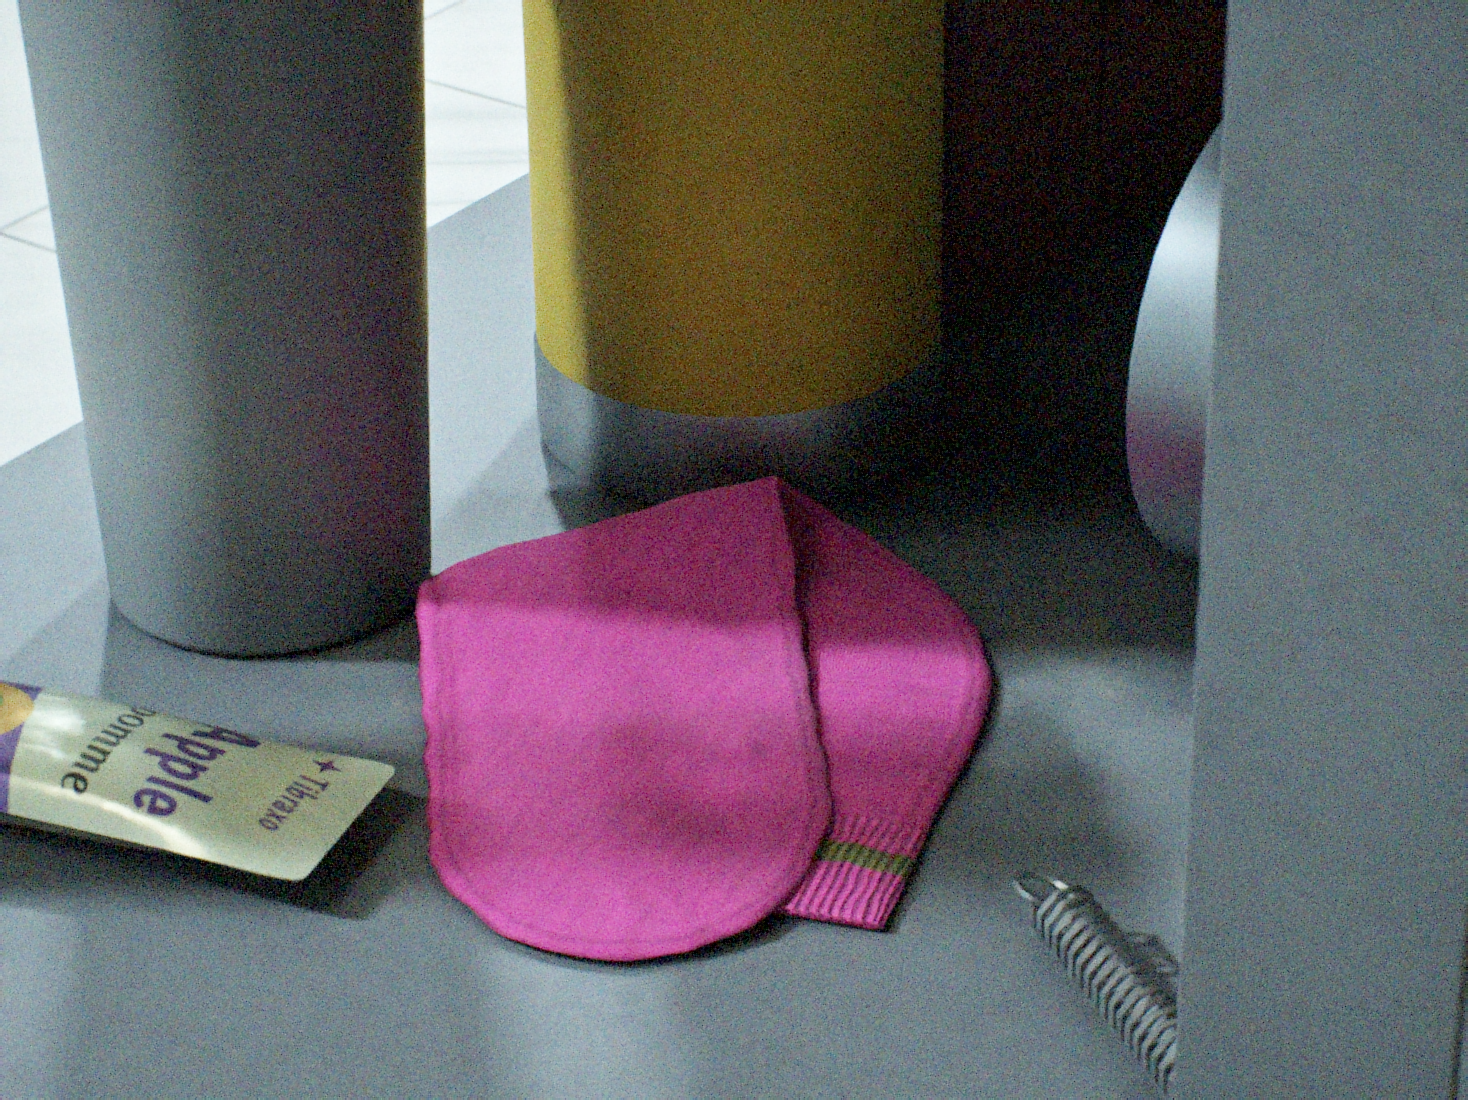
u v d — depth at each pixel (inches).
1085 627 30.40
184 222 28.10
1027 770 28.62
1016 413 33.55
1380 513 16.24
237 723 29.33
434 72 93.53
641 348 31.42
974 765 28.69
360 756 28.90
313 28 27.54
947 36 33.39
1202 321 27.44
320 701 29.59
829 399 31.64
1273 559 16.67
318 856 27.13
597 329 31.61
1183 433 27.75
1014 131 34.63
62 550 31.67
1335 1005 17.52
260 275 28.35
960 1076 25.42
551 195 31.50
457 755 28.69
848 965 26.52
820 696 29.33
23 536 31.88
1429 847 16.82
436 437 33.30
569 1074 25.50
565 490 32.45
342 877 27.52
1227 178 15.99
